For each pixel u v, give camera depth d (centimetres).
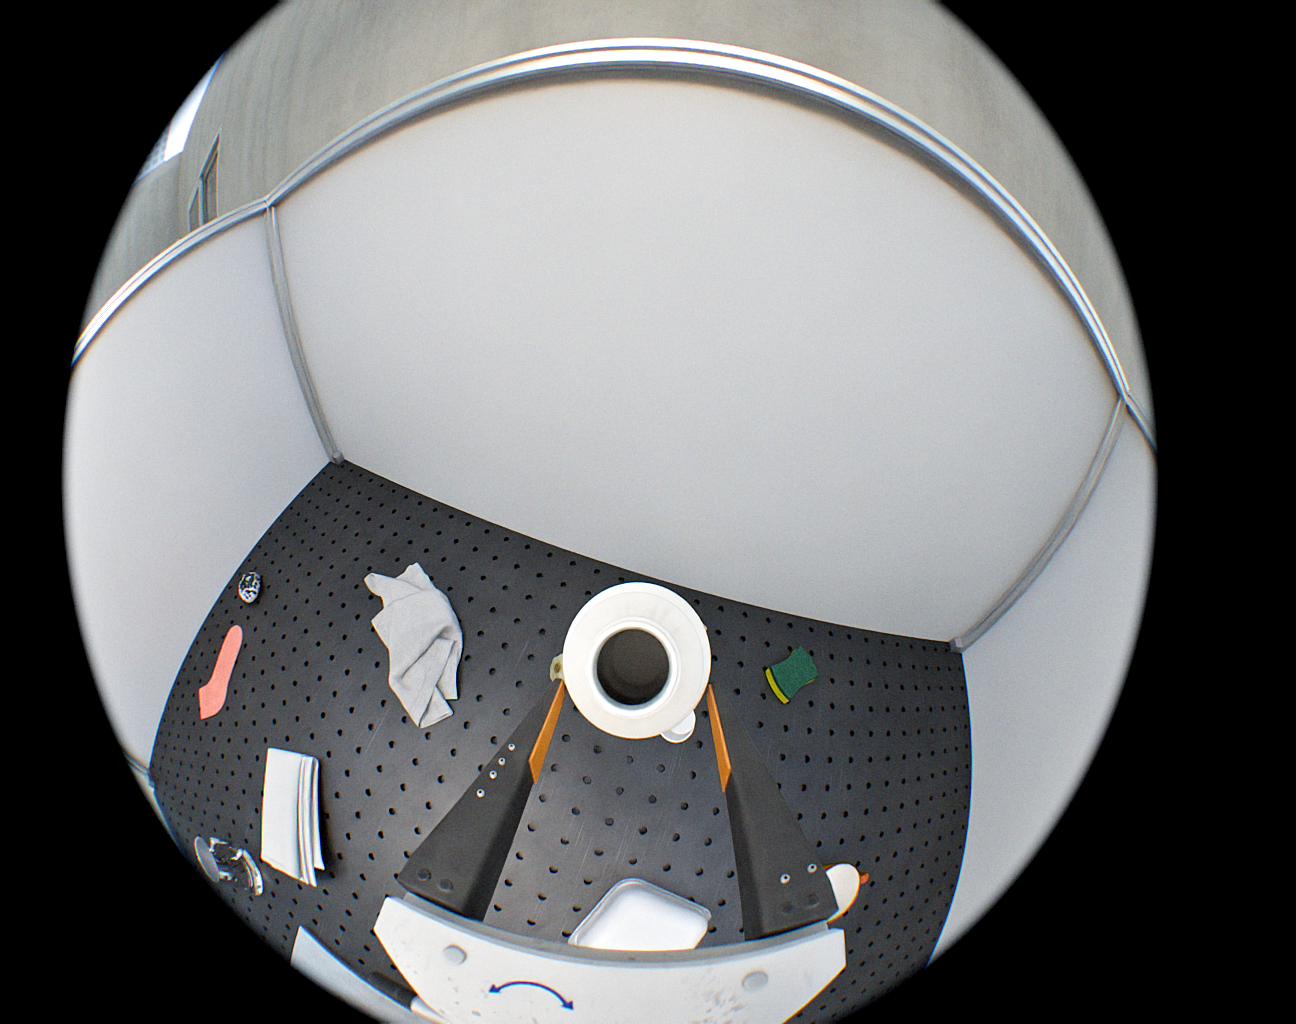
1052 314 12.1
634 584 18.0
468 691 47.9
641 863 30.5
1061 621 17.1
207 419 38.7
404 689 44.3
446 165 31.0
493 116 26.1
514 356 46.7
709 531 54.9
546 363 45.9
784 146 21.5
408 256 40.7
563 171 29.7
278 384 59.1
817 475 42.3
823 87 14.0
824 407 36.7
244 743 25.4
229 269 32.9
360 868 20.5
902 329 27.2
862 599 52.8
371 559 62.9
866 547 46.0
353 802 28.9
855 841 26.9
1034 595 28.1
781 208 25.7
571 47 17.7
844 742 41.3
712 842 32.4
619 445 50.4
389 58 21.6
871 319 28.4
